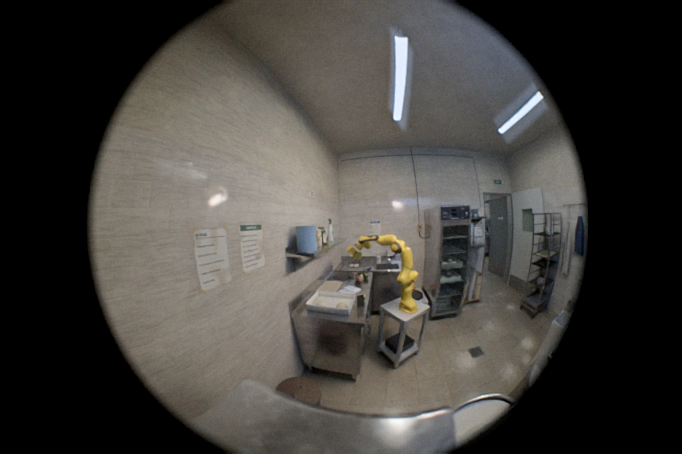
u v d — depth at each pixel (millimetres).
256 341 737
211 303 517
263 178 976
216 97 466
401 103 1297
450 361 955
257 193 923
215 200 607
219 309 553
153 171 257
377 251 2827
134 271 166
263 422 86
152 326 168
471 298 1942
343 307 1189
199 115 410
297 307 1271
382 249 2801
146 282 214
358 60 813
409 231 2657
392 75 958
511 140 1231
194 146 440
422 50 549
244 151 777
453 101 1088
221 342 492
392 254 2752
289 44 573
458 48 342
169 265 342
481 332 1144
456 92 921
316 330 1113
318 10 262
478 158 2147
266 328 863
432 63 661
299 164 1491
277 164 1130
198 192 505
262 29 338
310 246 1238
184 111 316
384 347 1399
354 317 1096
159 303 248
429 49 508
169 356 172
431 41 409
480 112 1053
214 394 255
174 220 385
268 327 885
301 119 1492
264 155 968
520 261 1546
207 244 553
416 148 2548
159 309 238
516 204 1718
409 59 702
